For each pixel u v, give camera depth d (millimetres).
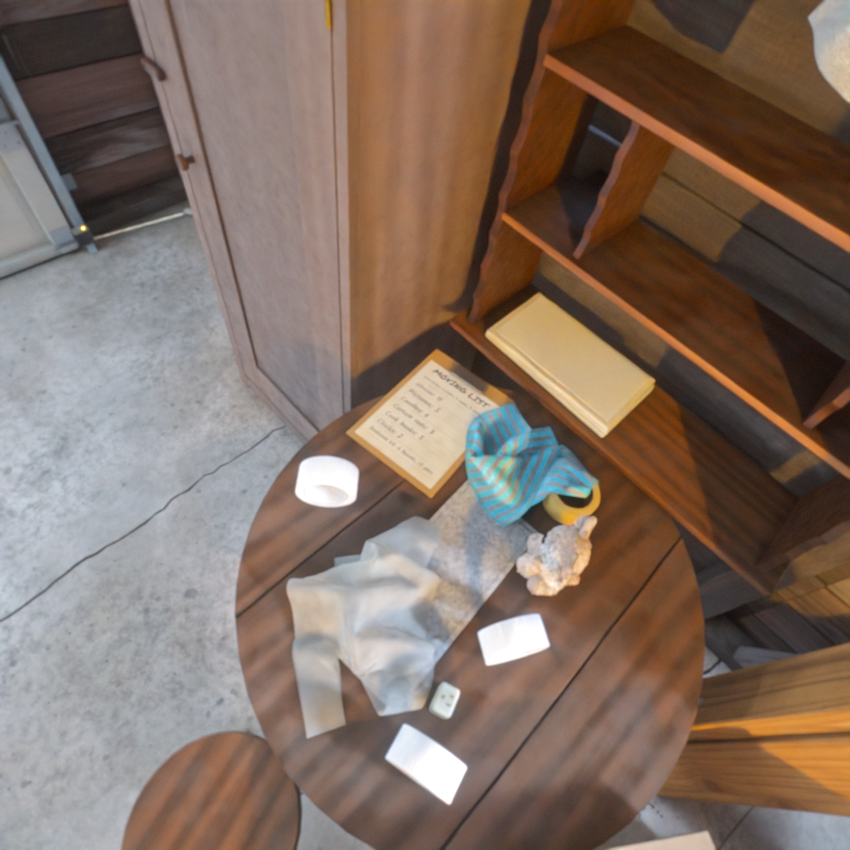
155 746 1351
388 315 1152
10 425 1744
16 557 1536
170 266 2211
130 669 1432
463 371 1209
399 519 1010
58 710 1361
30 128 1753
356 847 1304
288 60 747
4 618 1452
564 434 1172
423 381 1190
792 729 852
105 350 1949
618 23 866
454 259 1198
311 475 923
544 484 1050
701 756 1103
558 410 1173
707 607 1579
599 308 1383
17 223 1987
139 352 1966
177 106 1083
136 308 2071
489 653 838
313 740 803
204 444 1810
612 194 871
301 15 678
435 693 855
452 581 958
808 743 826
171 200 2379
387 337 1214
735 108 778
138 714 1381
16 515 1598
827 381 892
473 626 926
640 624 972
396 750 743
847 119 832
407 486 1049
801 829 1466
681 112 746
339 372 1244
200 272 2218
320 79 720
